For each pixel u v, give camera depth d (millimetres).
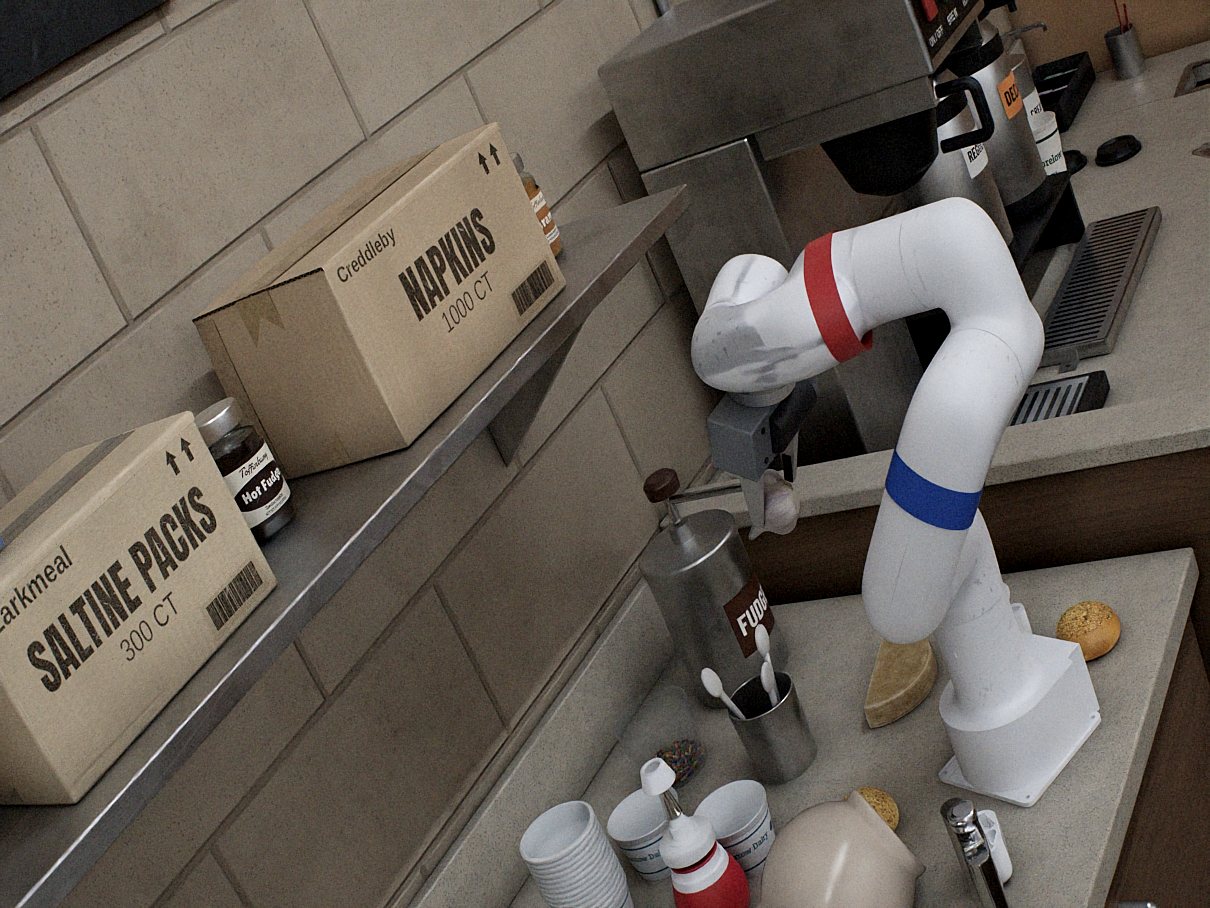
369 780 1619
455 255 1441
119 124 1464
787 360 1336
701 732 1850
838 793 1619
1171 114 2891
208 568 1180
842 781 1633
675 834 1485
